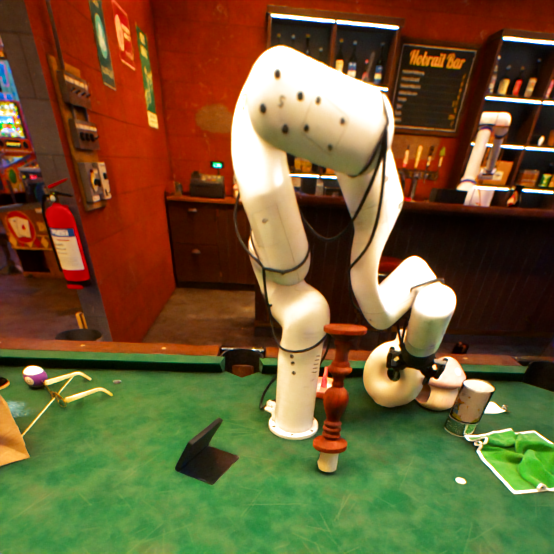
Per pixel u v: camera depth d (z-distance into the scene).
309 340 0.719
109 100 2.509
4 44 1.667
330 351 1.189
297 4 3.513
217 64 3.745
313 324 0.695
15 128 7.300
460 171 4.224
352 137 0.462
